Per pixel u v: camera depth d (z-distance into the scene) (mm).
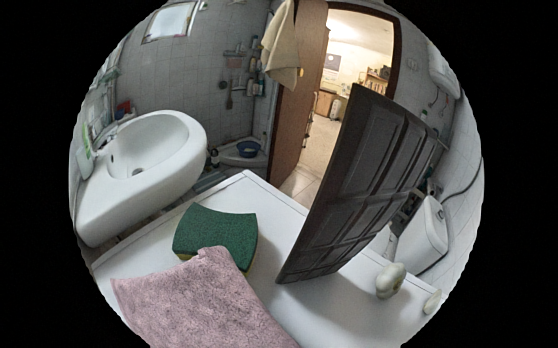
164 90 995
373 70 2865
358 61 3006
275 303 121
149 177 173
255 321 73
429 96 608
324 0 563
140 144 396
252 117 2073
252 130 2194
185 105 1268
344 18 1368
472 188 200
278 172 1353
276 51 603
